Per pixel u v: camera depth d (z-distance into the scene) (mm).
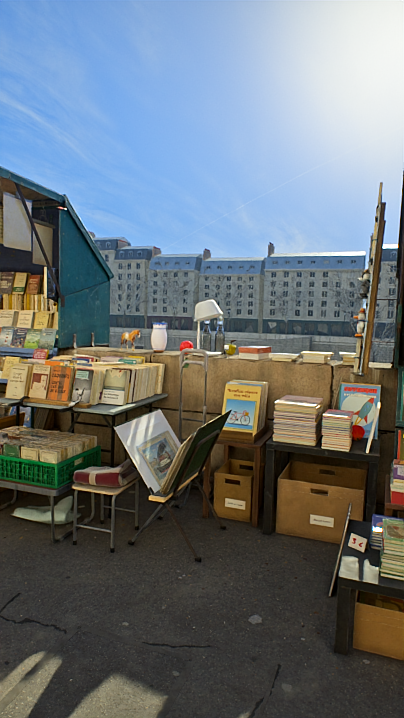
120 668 1621
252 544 2534
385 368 2859
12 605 1950
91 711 1443
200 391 3263
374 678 1608
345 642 1710
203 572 2244
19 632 1788
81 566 2266
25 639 1751
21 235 3086
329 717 1445
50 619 1869
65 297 3519
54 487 2426
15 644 1723
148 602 1998
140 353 3413
